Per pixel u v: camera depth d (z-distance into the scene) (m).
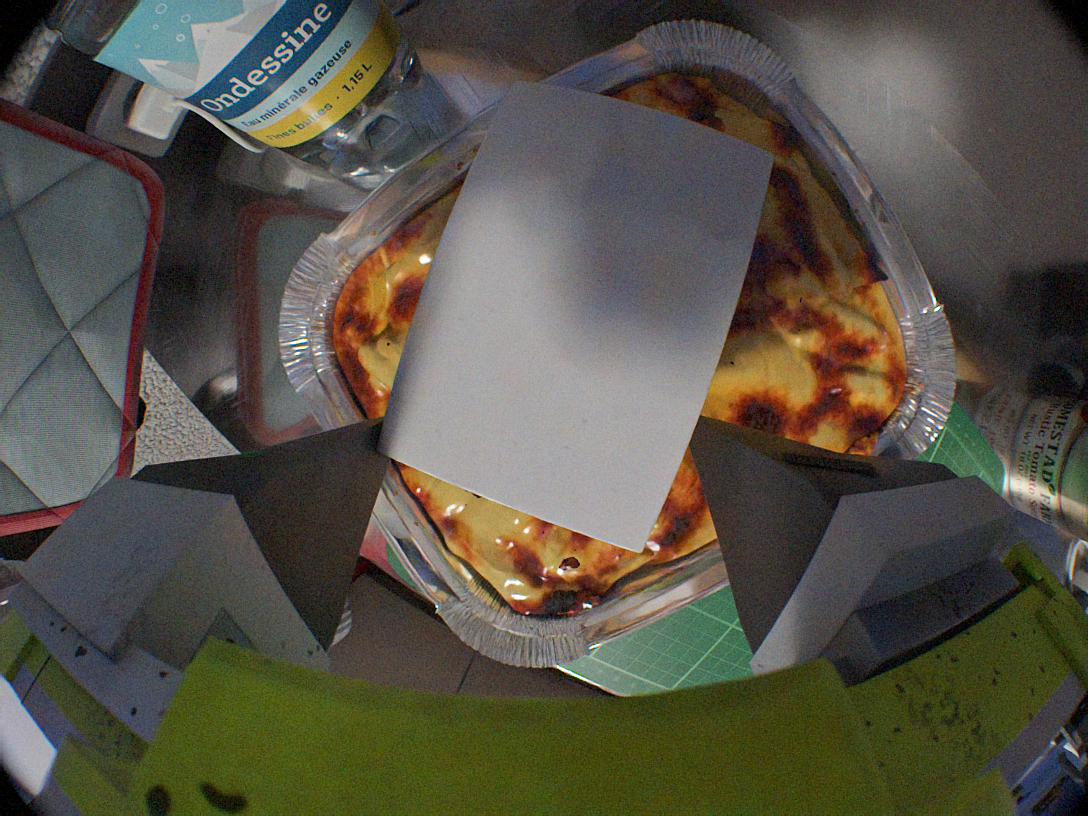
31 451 0.069
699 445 0.092
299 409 0.173
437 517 0.129
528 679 1.057
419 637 1.005
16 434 0.059
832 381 0.105
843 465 0.052
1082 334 0.094
